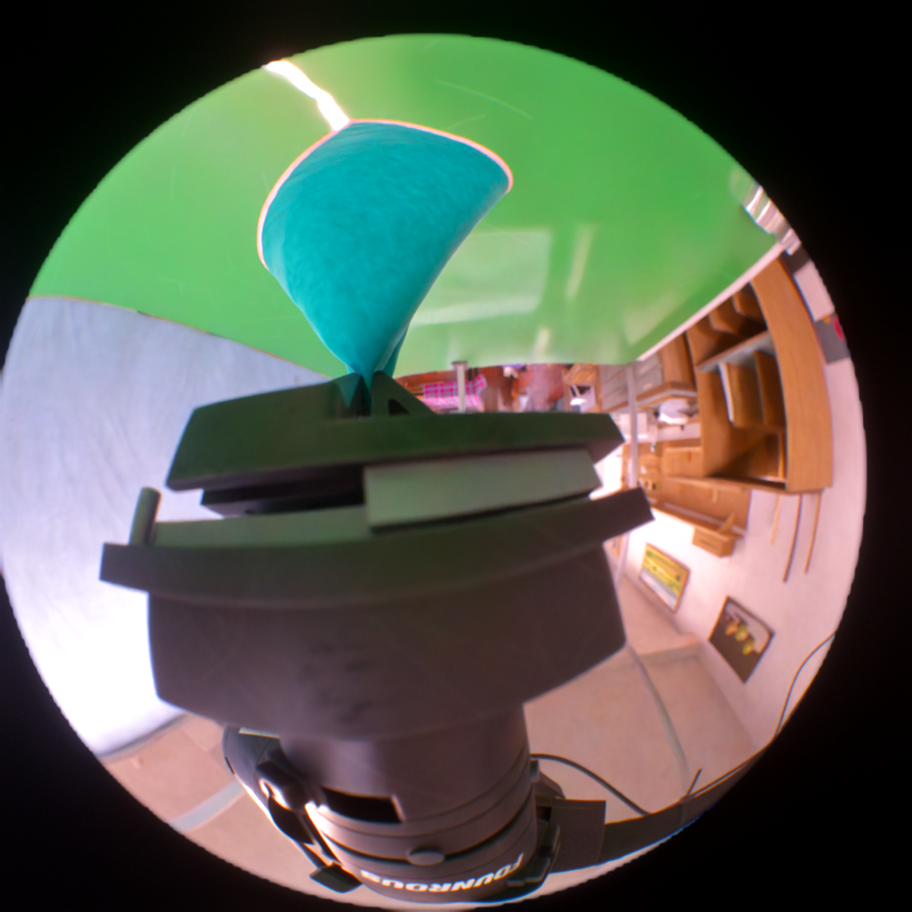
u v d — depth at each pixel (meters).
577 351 0.592
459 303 0.424
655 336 0.396
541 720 0.749
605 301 0.335
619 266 0.230
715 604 0.698
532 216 0.187
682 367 0.670
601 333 0.462
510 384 2.357
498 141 0.085
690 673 0.593
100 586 0.139
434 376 3.108
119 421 0.212
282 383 0.641
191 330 0.330
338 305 0.060
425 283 0.074
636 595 1.629
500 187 0.067
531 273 0.308
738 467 0.532
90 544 0.138
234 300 0.303
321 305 0.060
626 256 0.203
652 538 1.645
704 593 0.835
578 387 3.213
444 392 1.546
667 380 0.730
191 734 0.233
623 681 0.815
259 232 0.057
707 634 0.671
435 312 0.461
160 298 0.197
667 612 1.186
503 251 0.266
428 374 3.023
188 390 0.360
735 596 0.547
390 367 0.091
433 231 0.064
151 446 0.286
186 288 0.214
